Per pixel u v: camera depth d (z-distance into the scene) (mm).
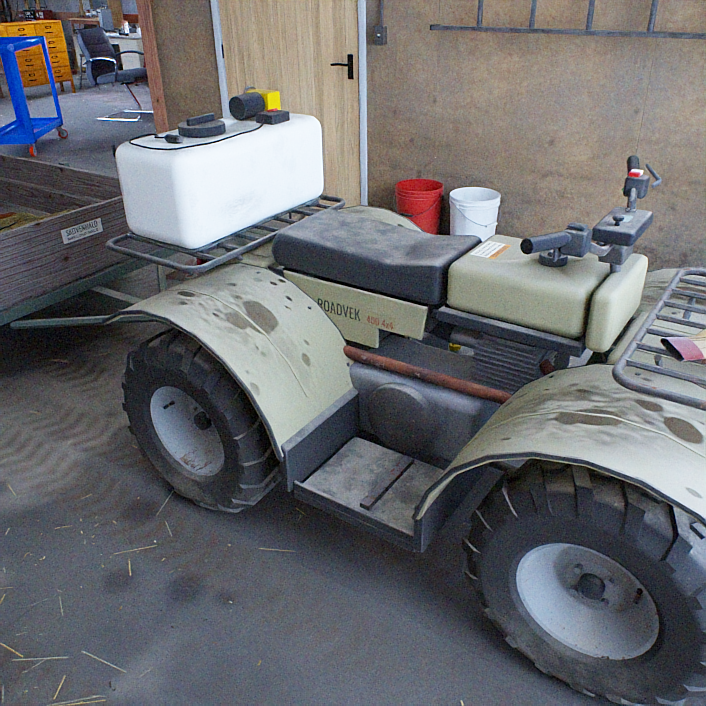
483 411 1952
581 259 1833
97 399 2905
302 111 4787
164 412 2250
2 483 2439
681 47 3371
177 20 5065
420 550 1745
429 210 4254
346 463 2071
